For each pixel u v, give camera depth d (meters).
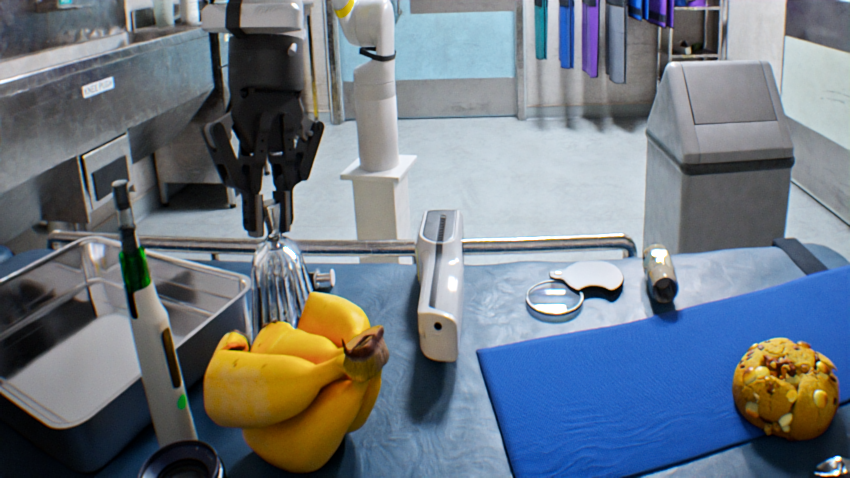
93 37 2.278
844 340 0.498
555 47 4.423
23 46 1.834
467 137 4.092
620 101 4.511
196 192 3.092
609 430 0.421
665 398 0.452
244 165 0.514
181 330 0.540
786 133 1.516
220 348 0.374
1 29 1.714
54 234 0.750
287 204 0.534
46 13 1.965
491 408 0.454
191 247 0.752
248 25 0.462
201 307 0.574
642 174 3.286
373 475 0.384
